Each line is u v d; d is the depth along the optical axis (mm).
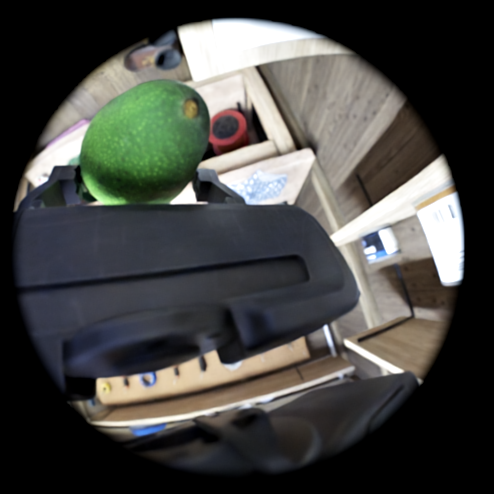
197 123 88
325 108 672
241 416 61
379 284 691
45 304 54
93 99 994
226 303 72
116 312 61
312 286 87
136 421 993
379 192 560
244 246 91
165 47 766
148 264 72
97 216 76
